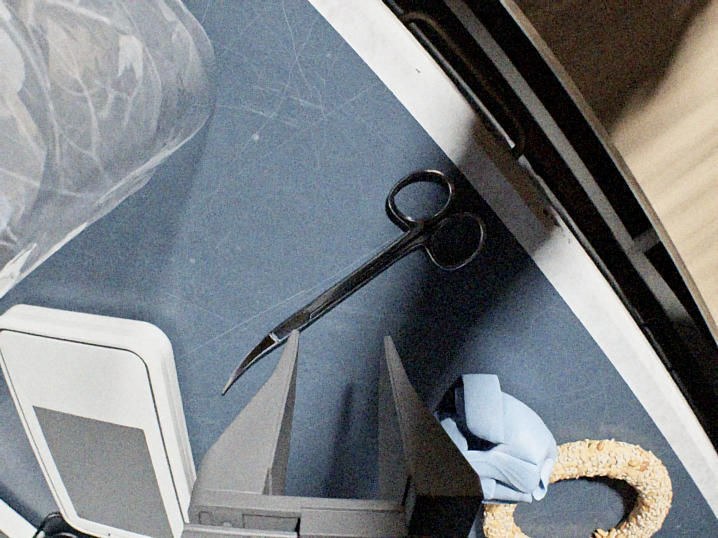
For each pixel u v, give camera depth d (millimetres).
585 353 255
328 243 247
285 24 204
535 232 230
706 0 176
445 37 291
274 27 205
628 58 194
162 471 301
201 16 206
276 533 138
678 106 199
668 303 778
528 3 191
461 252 240
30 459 365
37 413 298
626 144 210
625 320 248
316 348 275
